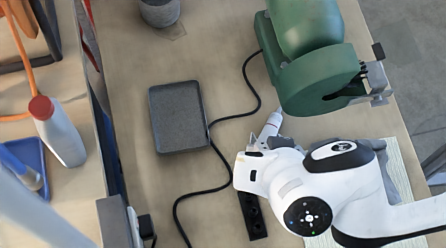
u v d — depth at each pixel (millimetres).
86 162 971
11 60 1036
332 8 1023
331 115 1175
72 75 1028
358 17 1258
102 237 818
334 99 1041
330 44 1022
